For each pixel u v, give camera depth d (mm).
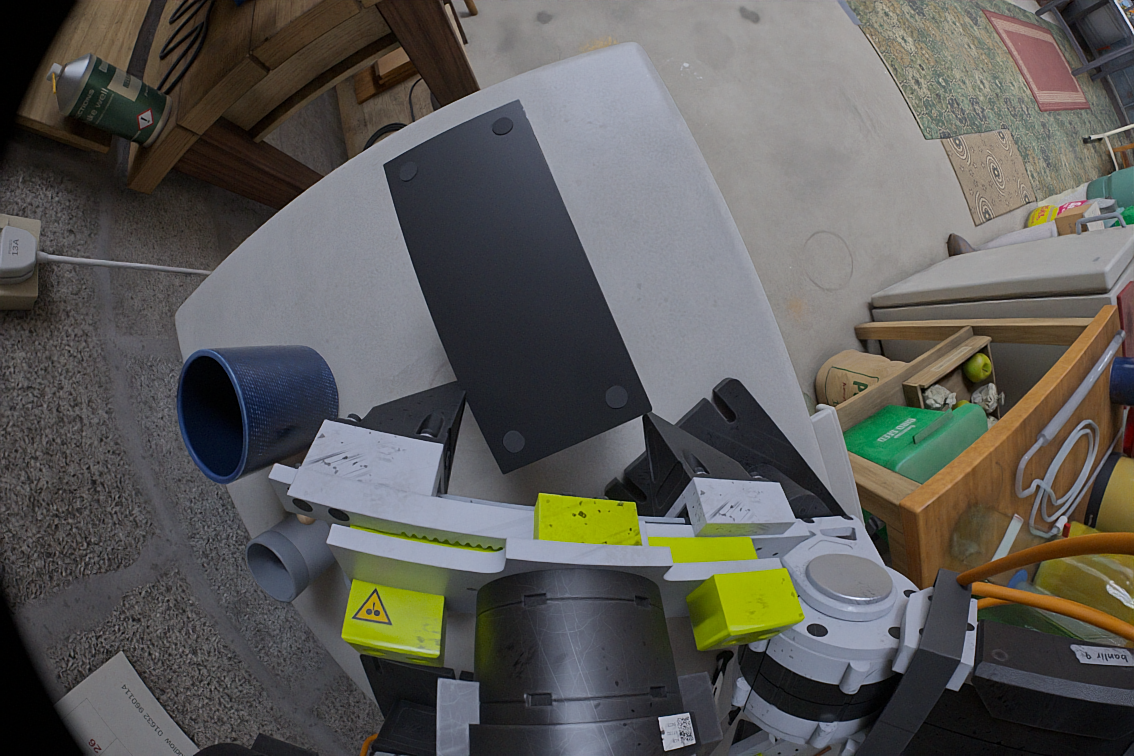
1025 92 1265
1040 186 1305
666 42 1048
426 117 240
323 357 244
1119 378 340
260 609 252
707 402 271
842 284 1189
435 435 120
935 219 1222
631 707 66
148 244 210
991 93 1225
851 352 1125
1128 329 381
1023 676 66
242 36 164
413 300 251
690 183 268
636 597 93
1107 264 381
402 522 87
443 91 464
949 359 672
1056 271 499
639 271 269
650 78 257
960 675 80
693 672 305
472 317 158
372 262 244
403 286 249
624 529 102
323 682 273
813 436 299
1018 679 66
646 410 170
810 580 144
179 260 267
